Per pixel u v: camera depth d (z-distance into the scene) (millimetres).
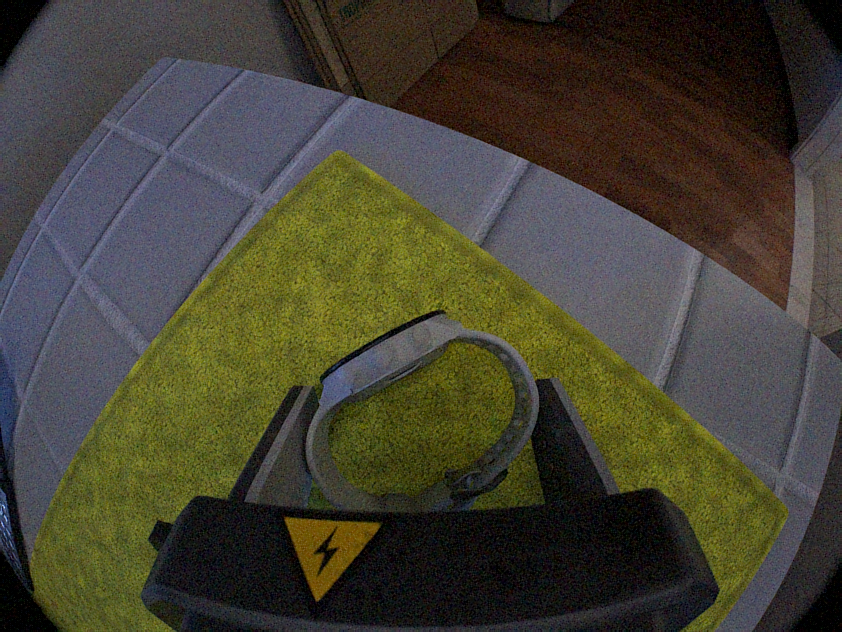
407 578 51
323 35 817
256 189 182
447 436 137
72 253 183
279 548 55
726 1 1473
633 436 131
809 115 878
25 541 121
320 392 144
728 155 1023
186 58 623
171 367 151
